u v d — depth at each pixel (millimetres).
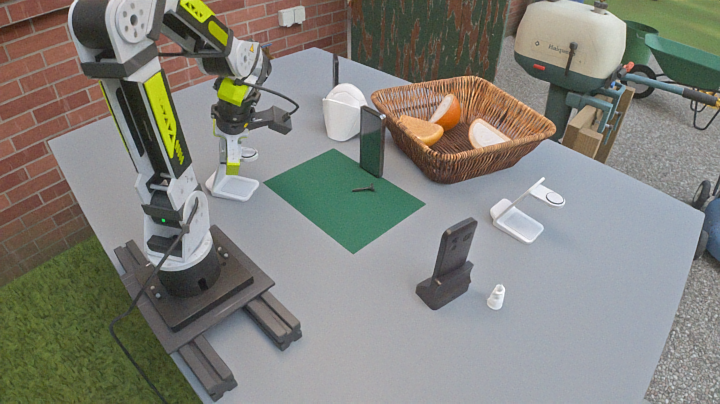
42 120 1554
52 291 1657
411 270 703
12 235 1636
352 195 861
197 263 546
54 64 1495
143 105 459
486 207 839
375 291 667
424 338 599
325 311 634
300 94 1244
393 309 640
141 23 372
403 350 583
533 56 1334
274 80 1330
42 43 1419
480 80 1079
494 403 518
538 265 714
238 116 673
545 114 1513
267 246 741
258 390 529
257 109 1164
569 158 997
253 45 617
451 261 598
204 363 521
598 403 510
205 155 973
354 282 681
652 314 624
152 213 517
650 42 3294
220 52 546
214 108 682
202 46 573
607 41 1159
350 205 835
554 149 1028
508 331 608
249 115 702
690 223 808
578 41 1205
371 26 2544
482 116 1071
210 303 566
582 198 869
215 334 594
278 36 2334
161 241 535
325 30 2587
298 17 2320
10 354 1401
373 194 865
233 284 594
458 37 2038
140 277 596
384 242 755
